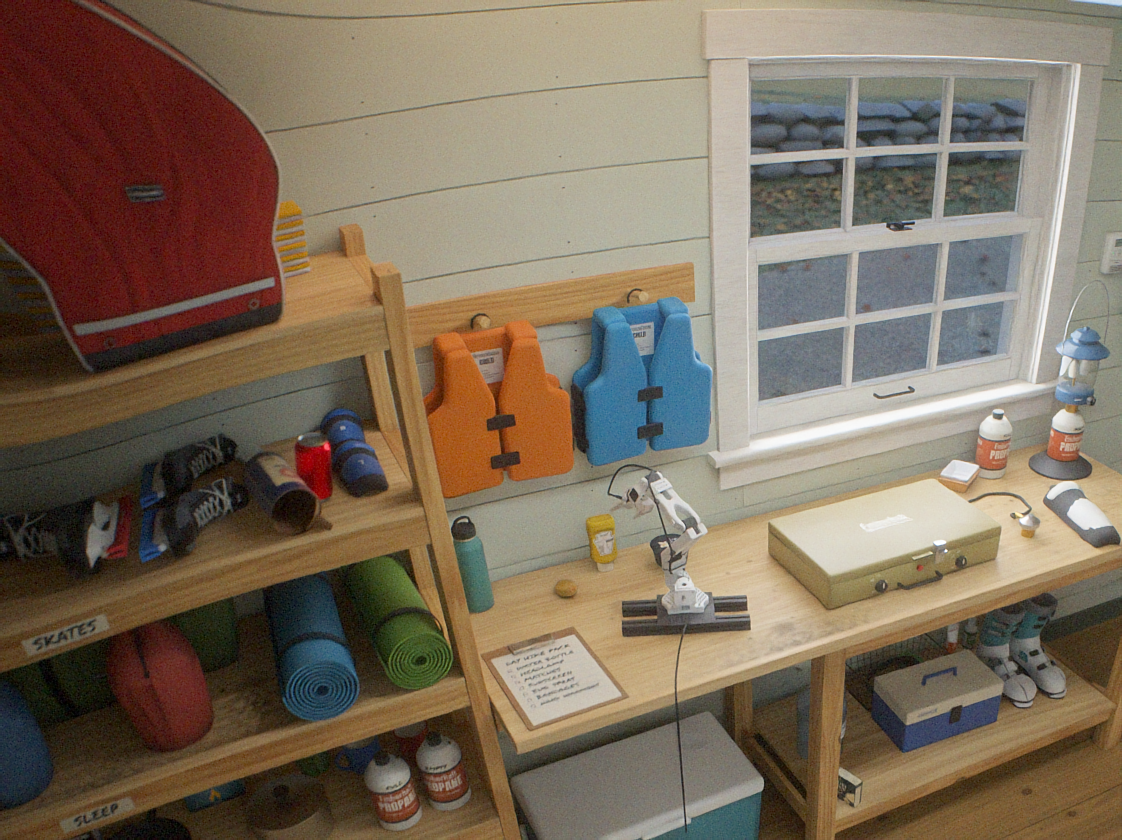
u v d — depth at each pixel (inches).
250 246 55.96
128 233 51.54
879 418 112.63
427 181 75.36
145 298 53.88
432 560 76.47
